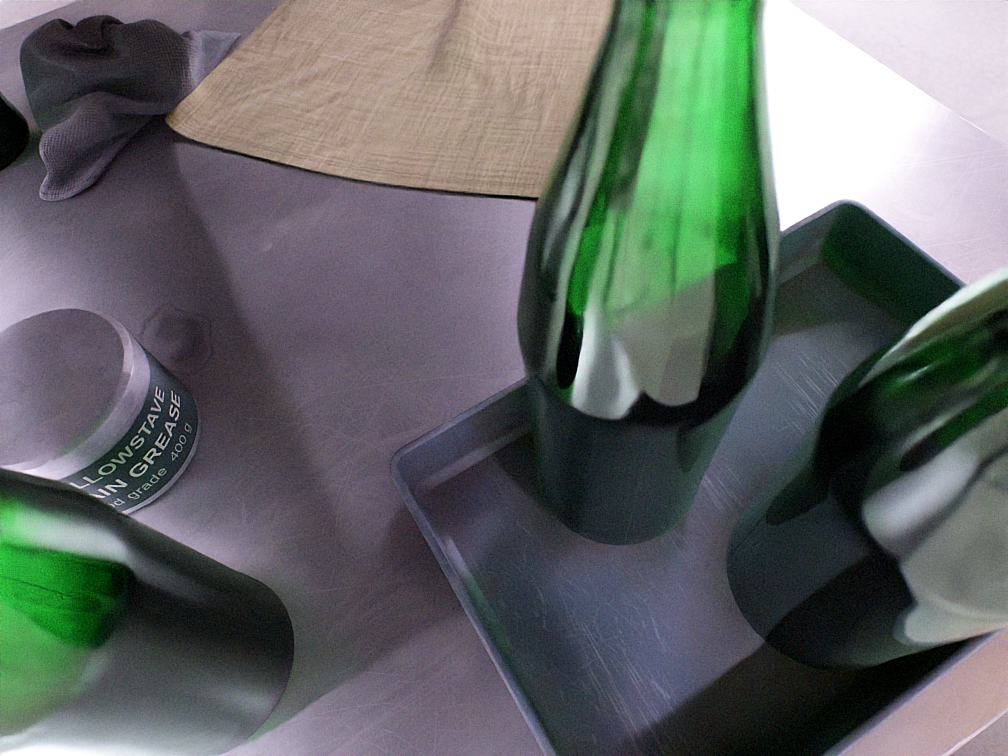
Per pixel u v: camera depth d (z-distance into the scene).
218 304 0.453
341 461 0.386
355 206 0.488
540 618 0.328
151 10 0.644
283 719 0.320
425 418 0.395
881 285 0.398
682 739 0.297
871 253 0.392
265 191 0.504
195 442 0.393
